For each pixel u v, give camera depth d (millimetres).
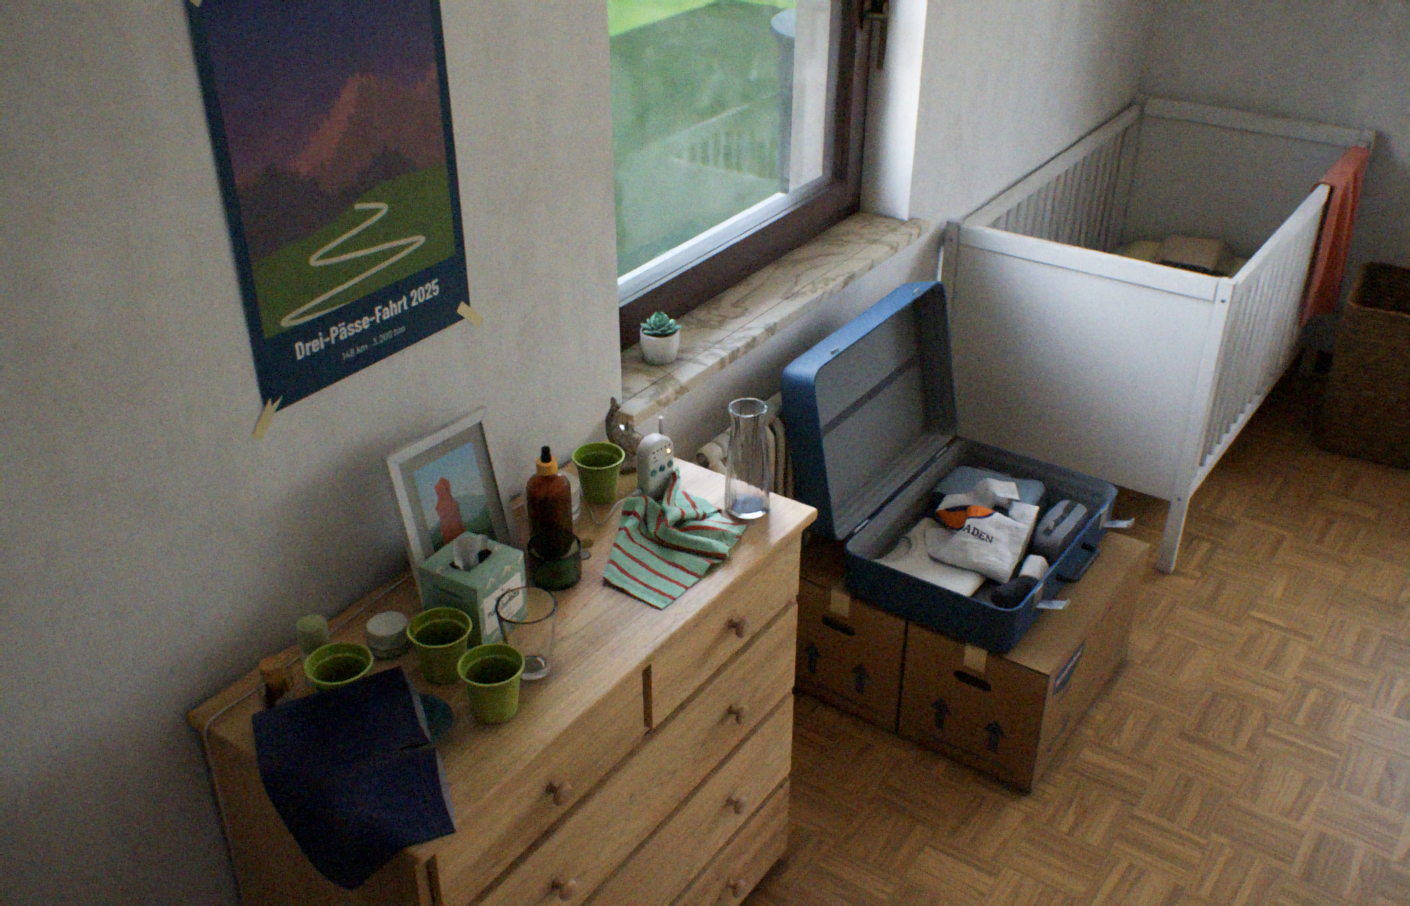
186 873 2078
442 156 2055
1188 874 2818
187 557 1893
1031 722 2920
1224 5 4418
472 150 2109
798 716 3238
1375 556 3782
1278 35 4362
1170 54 4581
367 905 1907
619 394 2645
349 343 2012
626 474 2507
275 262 1858
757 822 2637
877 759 3111
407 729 1891
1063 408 3694
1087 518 3219
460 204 2118
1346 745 3141
